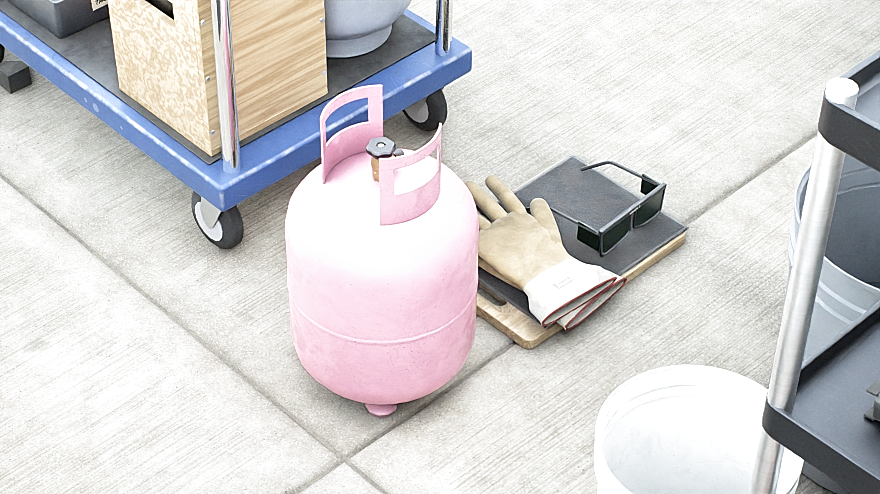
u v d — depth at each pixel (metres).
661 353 2.439
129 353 2.427
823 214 1.496
